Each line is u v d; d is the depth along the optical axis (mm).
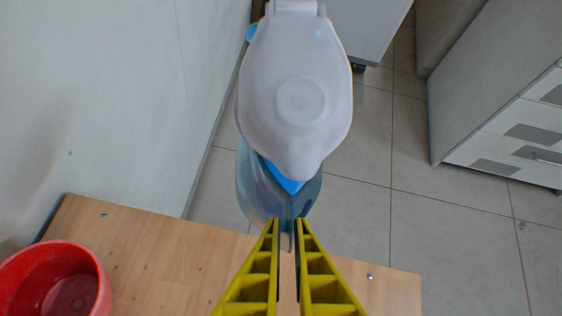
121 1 502
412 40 2115
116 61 529
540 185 1701
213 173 1469
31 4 339
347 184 1542
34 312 376
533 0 1212
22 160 378
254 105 109
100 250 434
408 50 2062
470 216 1556
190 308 417
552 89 1110
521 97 1163
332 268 110
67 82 423
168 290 423
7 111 341
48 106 399
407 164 1646
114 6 487
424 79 1958
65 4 387
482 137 1376
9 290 341
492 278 1425
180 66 846
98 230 446
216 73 1292
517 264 1473
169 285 426
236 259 454
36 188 413
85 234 441
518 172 1534
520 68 1192
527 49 1181
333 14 1578
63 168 458
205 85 1160
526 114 1225
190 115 1058
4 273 329
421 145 1717
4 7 309
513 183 1686
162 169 903
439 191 1597
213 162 1495
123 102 586
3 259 387
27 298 367
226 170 1485
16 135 361
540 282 1448
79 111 463
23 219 404
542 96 1142
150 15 609
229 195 1430
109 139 568
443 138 1605
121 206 465
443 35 1727
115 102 558
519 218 1590
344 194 1514
